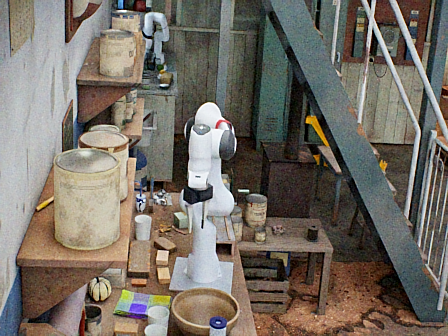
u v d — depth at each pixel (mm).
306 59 4066
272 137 7584
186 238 3572
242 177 6870
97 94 3029
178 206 3926
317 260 5400
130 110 3469
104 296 2951
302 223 4833
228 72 7751
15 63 1666
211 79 7757
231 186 3655
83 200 1756
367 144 4264
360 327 4588
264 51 7288
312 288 4977
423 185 5224
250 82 7809
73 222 1776
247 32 7619
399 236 4478
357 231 5936
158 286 3119
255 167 7152
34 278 1821
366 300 4884
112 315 2881
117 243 1844
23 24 1725
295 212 5382
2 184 1562
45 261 1743
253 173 6993
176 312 2764
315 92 4132
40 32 2011
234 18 10204
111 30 3066
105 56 2980
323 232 4727
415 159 5172
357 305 4826
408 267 4554
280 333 4454
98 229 1793
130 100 3454
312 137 7627
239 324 2892
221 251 3472
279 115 7515
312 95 4963
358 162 4295
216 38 7623
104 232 1807
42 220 1934
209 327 2617
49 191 2118
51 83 2254
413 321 4693
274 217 4889
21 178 1786
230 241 3412
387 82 7960
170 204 3940
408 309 4841
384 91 7989
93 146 2002
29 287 1827
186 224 3676
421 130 5196
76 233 1784
